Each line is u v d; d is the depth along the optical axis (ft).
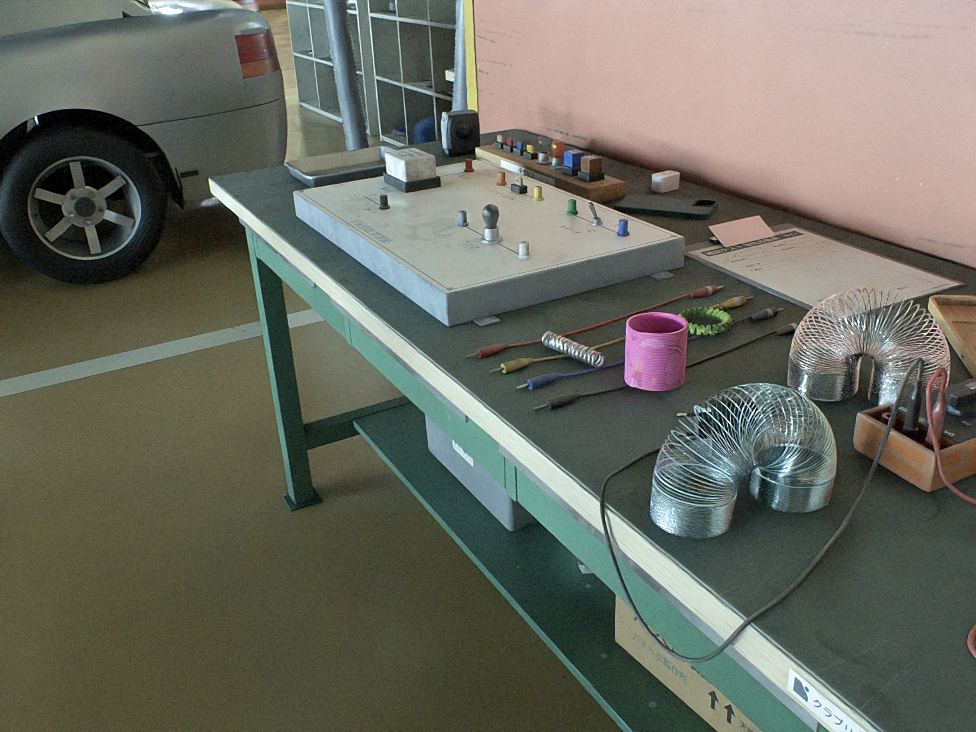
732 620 2.189
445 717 5.284
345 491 7.450
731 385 3.205
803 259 4.286
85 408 8.969
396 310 3.963
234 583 6.455
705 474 2.586
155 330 10.673
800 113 4.805
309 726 5.267
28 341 10.540
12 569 6.708
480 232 4.421
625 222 4.250
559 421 3.027
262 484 7.597
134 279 12.301
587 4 6.172
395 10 18.085
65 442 8.376
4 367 9.920
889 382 2.942
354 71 9.135
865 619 2.128
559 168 5.658
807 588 2.234
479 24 7.501
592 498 2.646
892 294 3.856
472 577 6.403
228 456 8.028
